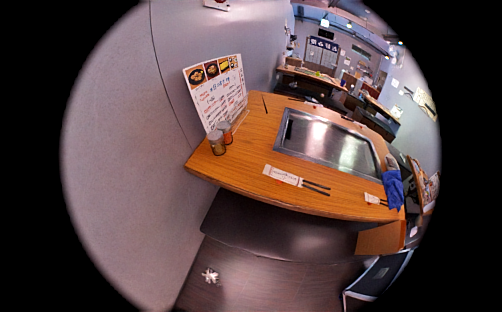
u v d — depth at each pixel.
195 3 0.096
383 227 0.228
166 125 0.283
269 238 0.462
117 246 0.100
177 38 0.162
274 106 0.633
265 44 0.754
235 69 0.431
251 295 0.449
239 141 0.460
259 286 0.511
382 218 0.217
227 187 0.363
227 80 0.406
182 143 0.375
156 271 0.226
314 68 4.057
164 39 0.131
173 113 0.293
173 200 0.380
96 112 0.068
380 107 1.138
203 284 0.488
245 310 0.327
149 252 0.226
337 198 0.308
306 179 0.359
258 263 0.654
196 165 0.392
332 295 0.295
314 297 0.346
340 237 0.411
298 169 0.383
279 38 1.122
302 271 0.568
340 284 0.360
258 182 0.356
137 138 0.198
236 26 0.329
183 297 0.336
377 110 1.327
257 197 0.337
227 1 0.160
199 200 0.584
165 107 0.256
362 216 0.250
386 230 0.198
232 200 0.583
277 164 0.396
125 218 0.162
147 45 0.104
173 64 0.209
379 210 0.242
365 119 1.343
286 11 0.916
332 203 0.300
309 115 0.587
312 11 1.142
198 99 0.304
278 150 0.429
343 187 0.330
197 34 0.207
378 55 1.472
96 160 0.088
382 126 1.196
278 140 0.460
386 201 0.247
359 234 0.380
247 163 0.399
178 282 0.372
